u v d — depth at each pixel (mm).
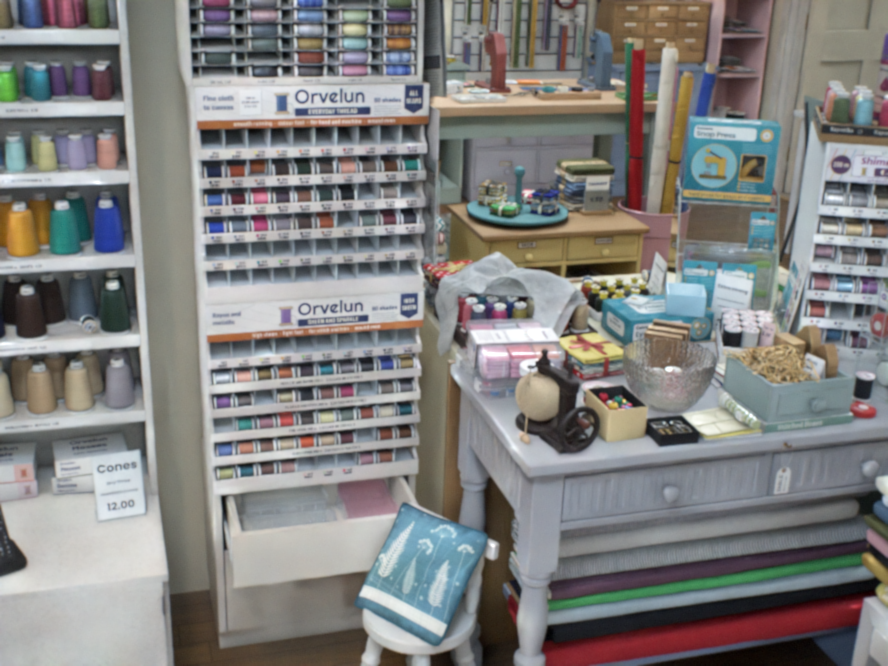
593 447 2144
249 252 2406
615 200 6948
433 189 2406
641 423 2173
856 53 7042
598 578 2357
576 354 2439
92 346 2461
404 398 2607
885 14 7039
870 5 6973
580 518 2171
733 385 2328
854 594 2572
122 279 2546
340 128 2479
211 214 2332
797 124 7061
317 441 2612
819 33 6886
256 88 2264
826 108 2546
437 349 2745
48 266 2374
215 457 2529
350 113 2335
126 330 2501
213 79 2241
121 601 2326
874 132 2422
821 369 2242
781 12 6915
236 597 2697
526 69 7040
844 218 2543
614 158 6952
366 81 2326
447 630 2299
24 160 2320
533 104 4777
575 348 2469
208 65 2241
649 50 6912
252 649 2769
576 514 2165
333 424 2580
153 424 2792
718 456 2196
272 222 2399
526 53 6968
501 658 2766
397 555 2399
